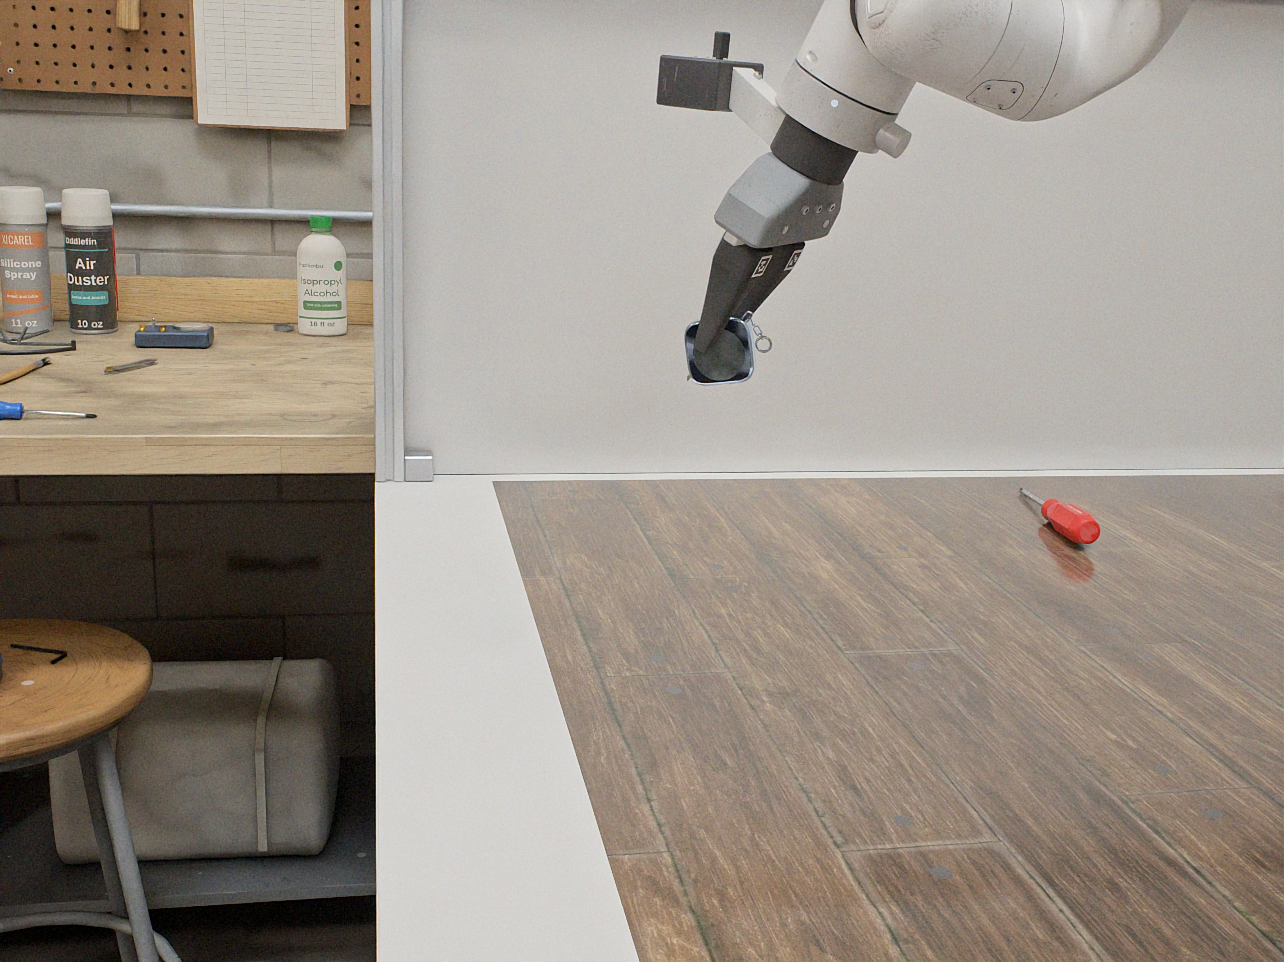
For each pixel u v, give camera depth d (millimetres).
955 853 739
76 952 2032
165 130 2048
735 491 1425
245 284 2106
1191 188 1514
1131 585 1188
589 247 1404
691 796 788
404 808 761
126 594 2228
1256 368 1592
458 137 1349
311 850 1966
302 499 2241
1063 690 960
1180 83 1478
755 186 858
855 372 1498
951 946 656
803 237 908
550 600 1088
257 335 2021
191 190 2078
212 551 2235
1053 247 1502
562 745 844
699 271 1433
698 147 1397
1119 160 1489
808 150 859
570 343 1428
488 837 735
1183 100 1484
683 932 657
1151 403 1578
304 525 2252
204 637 2274
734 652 1000
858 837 751
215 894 1887
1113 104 1470
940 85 770
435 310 1392
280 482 2227
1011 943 660
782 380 1484
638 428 1468
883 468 1536
